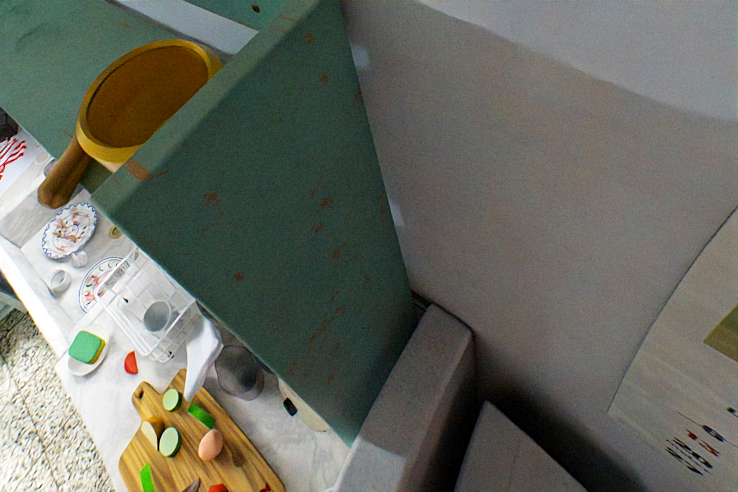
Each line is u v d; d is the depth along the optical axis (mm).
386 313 641
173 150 262
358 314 564
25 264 1864
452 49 311
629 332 413
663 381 421
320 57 334
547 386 630
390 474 602
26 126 569
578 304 434
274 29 305
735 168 249
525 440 649
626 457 610
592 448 672
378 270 565
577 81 265
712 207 273
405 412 630
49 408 2301
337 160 403
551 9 245
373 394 718
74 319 1734
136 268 1589
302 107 339
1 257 1774
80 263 1842
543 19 252
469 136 364
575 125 288
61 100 584
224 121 284
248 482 1142
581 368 524
